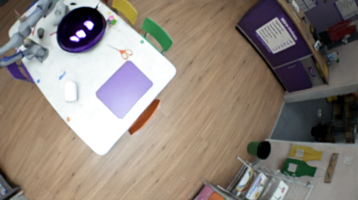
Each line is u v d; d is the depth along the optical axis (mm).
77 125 771
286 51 1637
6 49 405
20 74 753
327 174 736
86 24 691
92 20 713
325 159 846
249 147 1722
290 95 2014
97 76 855
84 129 781
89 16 704
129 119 873
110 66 888
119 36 934
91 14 714
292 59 1641
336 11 1353
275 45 1715
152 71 961
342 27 1284
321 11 1620
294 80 1827
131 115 880
